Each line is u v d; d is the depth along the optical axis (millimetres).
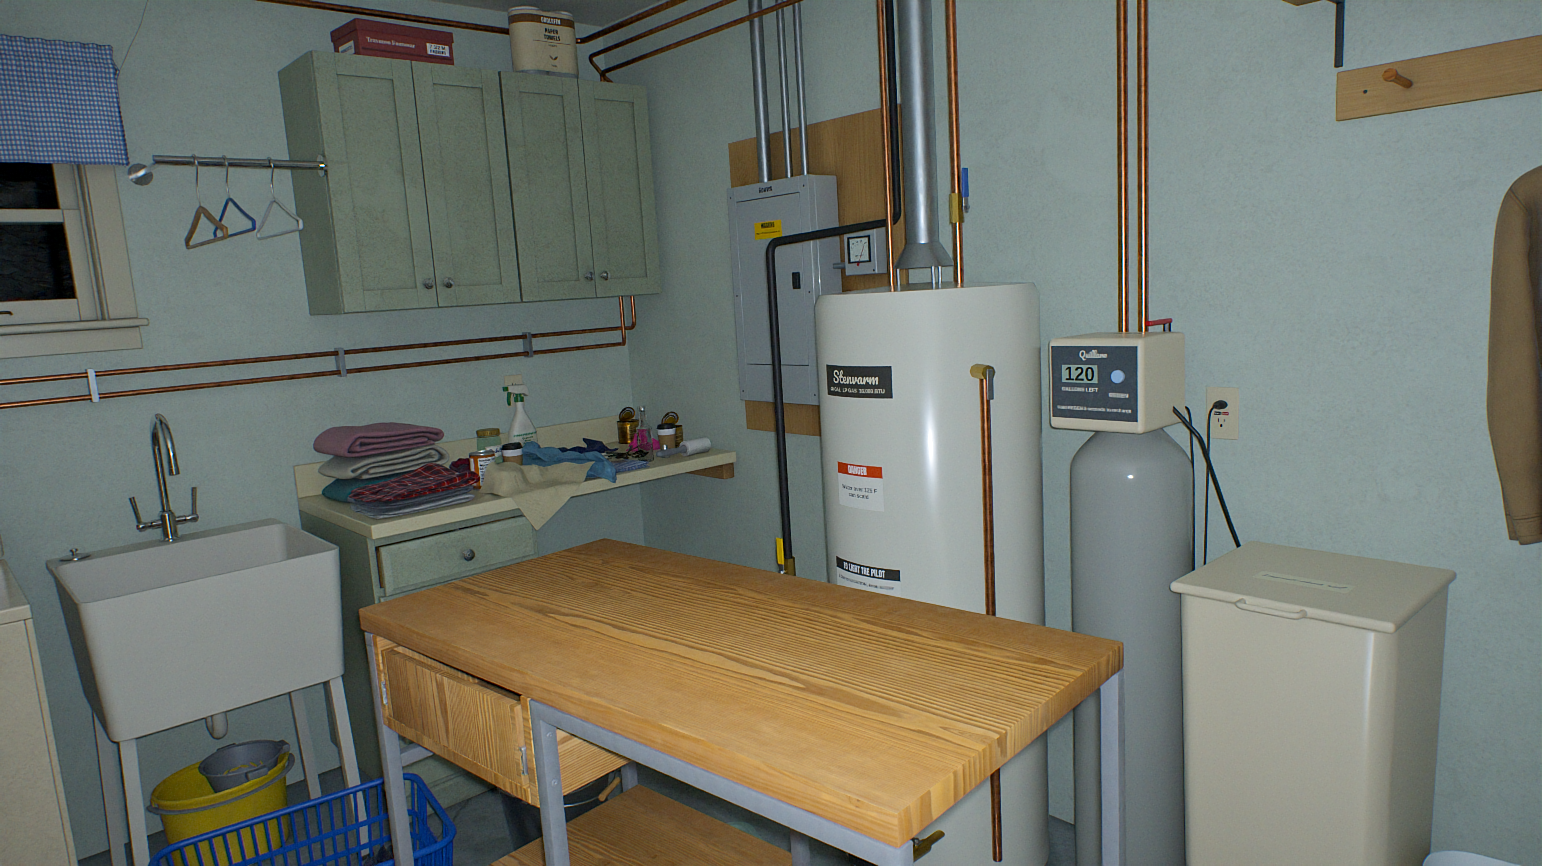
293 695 2855
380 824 2493
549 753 1253
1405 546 1904
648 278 3459
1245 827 1797
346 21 3011
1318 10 1879
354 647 2793
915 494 2102
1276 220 1990
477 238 3029
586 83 3236
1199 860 1877
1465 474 1813
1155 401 1937
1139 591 2019
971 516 2102
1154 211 2174
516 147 3085
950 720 1037
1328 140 1899
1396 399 1878
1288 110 1944
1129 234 2225
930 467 2085
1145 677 2046
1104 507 2025
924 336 2042
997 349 2069
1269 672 1718
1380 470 1917
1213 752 1820
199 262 2791
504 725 1296
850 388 2146
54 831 2005
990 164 2469
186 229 2764
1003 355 2079
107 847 2744
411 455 2957
